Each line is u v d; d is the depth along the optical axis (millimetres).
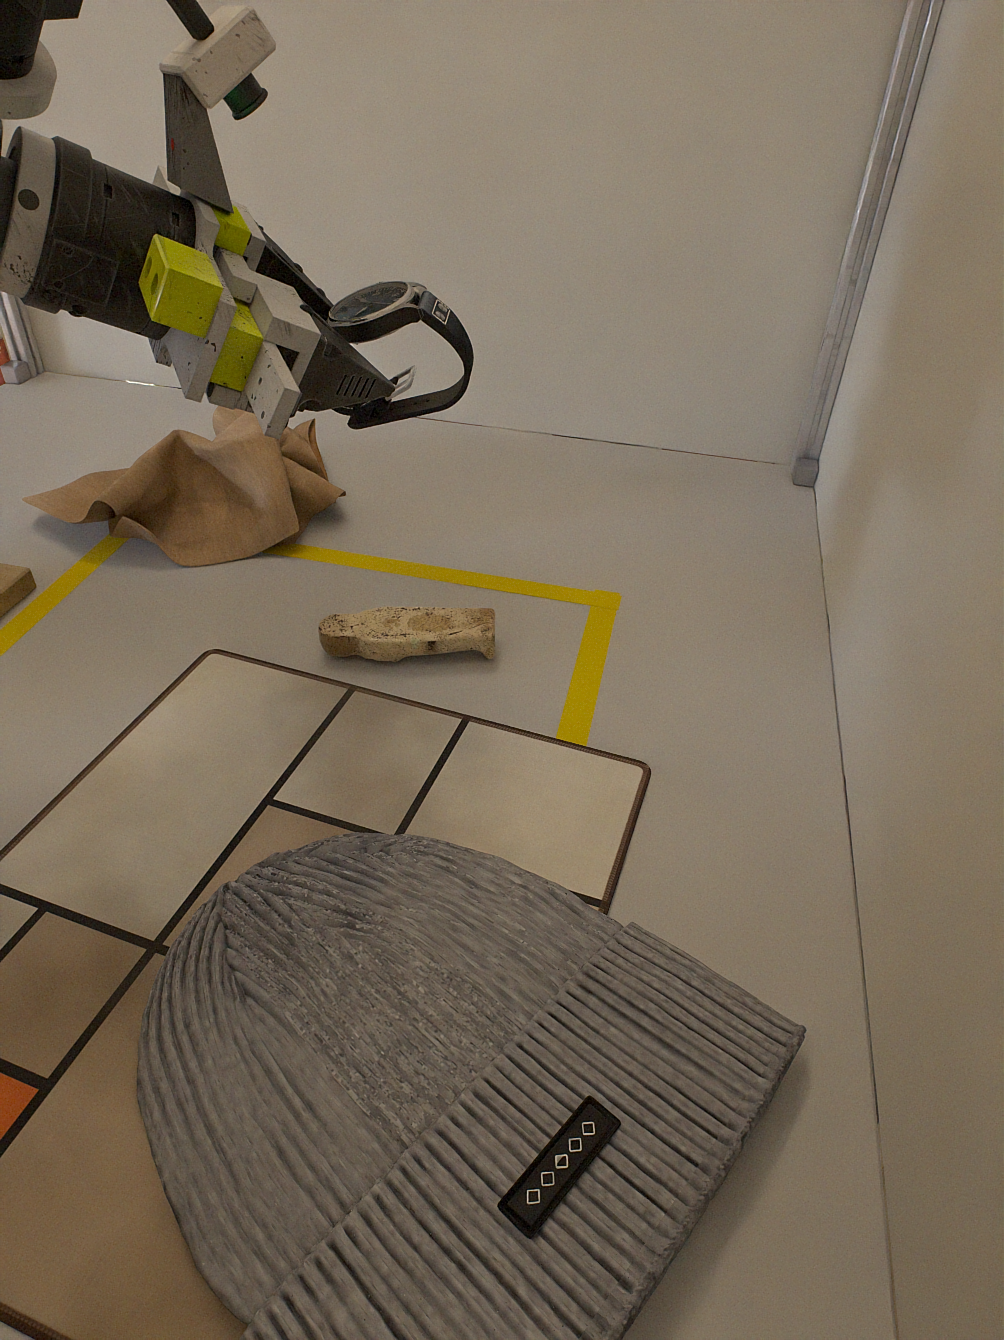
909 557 427
